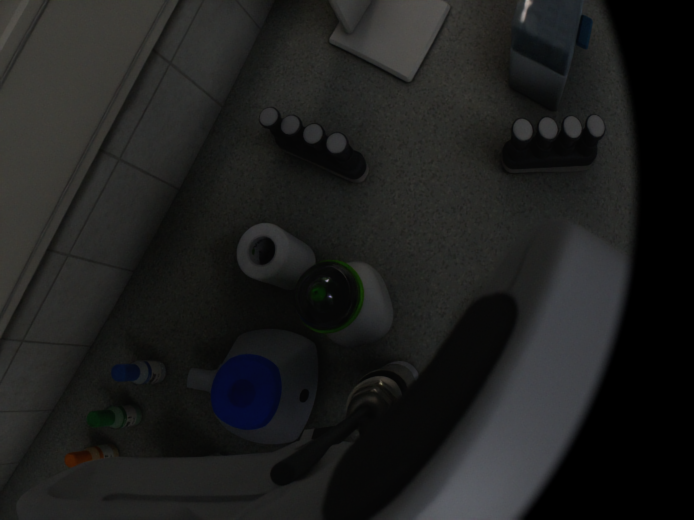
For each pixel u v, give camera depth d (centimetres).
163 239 50.3
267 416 30.8
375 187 36.6
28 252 34.1
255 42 49.2
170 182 49.4
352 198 37.8
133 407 45.0
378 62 38.2
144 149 45.2
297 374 33.1
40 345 47.2
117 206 46.0
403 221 34.1
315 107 42.5
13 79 28.2
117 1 30.3
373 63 38.7
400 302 32.4
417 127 35.0
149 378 43.0
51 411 53.1
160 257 49.9
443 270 30.6
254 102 47.4
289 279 35.6
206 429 40.2
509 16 29.7
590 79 23.1
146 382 43.1
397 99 36.9
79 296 47.8
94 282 48.3
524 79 26.2
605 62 21.8
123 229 47.8
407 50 36.2
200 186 49.1
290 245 33.7
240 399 33.3
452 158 32.2
